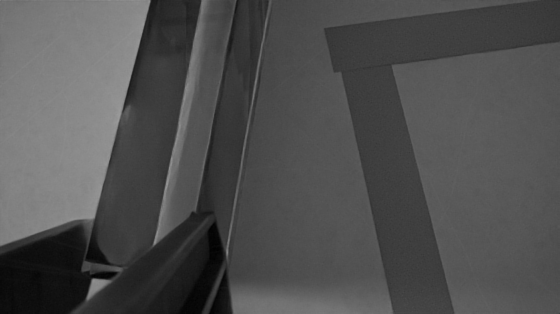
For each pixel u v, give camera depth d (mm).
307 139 181
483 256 168
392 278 165
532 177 177
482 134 182
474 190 176
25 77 188
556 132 183
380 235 170
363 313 162
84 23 196
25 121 183
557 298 164
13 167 177
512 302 163
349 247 169
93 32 195
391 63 191
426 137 182
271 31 196
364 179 177
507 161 179
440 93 188
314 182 176
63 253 83
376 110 185
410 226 171
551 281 166
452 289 165
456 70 191
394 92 187
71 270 85
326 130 182
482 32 196
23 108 184
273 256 168
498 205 174
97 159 178
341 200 174
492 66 192
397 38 195
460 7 200
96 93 186
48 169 177
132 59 191
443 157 179
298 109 185
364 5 200
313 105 186
